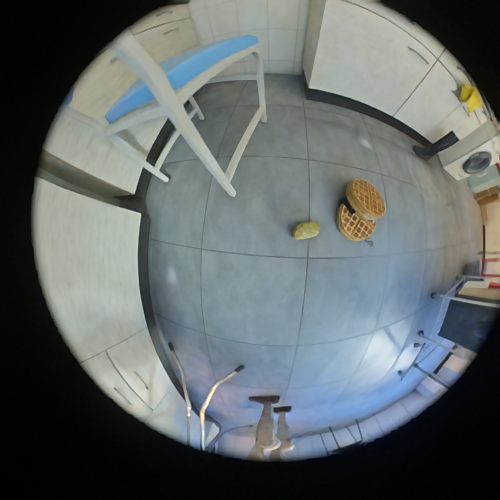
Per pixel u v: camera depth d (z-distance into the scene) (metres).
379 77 0.281
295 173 0.531
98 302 0.114
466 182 0.625
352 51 0.202
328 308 0.443
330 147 0.557
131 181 0.359
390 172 0.546
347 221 0.462
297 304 0.448
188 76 0.107
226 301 0.447
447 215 0.513
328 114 0.602
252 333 0.424
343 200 0.462
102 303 0.130
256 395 0.328
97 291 0.127
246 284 0.461
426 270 0.453
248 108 0.603
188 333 0.409
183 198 0.513
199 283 0.456
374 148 0.570
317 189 0.520
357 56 0.219
